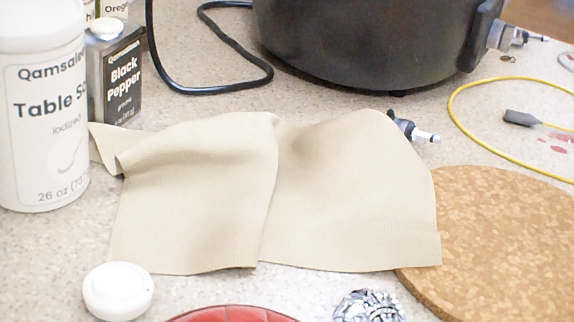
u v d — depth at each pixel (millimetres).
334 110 661
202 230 498
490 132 663
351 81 664
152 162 524
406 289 477
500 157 629
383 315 448
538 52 836
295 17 653
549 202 565
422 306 466
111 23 549
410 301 468
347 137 571
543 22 3470
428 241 481
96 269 440
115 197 521
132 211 509
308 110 656
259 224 496
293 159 580
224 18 802
